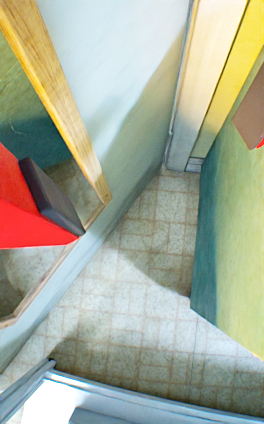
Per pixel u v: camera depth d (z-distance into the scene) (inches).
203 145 37.72
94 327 43.22
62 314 43.62
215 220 29.61
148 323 43.07
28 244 2.42
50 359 41.99
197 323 42.84
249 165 20.36
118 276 44.16
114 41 13.44
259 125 2.87
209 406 41.04
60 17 9.68
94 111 16.43
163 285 43.78
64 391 36.48
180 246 44.49
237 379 41.47
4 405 25.94
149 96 22.10
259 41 19.63
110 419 34.94
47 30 8.89
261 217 17.25
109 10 11.57
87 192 23.33
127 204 41.87
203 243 34.70
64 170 17.35
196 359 42.11
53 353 42.85
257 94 2.65
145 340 42.74
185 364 42.06
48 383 36.68
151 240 44.75
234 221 22.87
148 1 13.42
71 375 38.28
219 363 41.90
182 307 43.24
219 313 24.13
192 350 42.31
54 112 12.26
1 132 10.67
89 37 11.74
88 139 16.65
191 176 45.91
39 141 13.22
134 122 23.05
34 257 22.31
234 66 22.64
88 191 23.38
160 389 41.65
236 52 21.08
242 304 18.83
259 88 2.58
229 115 27.33
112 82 15.96
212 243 29.90
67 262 33.54
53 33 9.94
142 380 41.92
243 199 21.10
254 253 17.79
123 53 14.86
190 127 31.95
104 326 43.20
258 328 15.67
